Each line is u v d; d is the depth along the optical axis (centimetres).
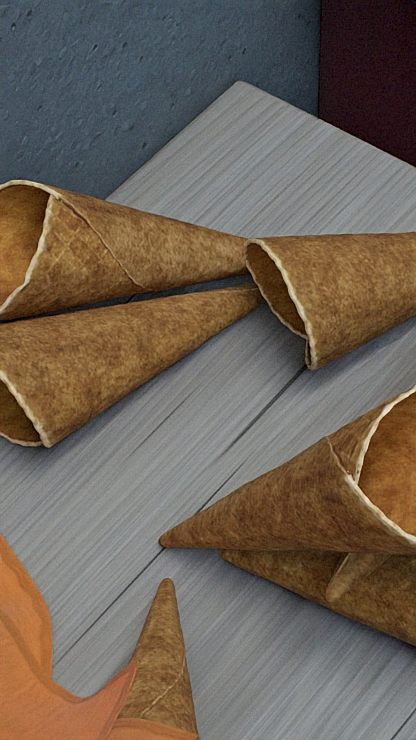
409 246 78.8
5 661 69.2
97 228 75.4
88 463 76.7
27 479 76.3
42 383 73.1
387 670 70.5
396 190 86.1
